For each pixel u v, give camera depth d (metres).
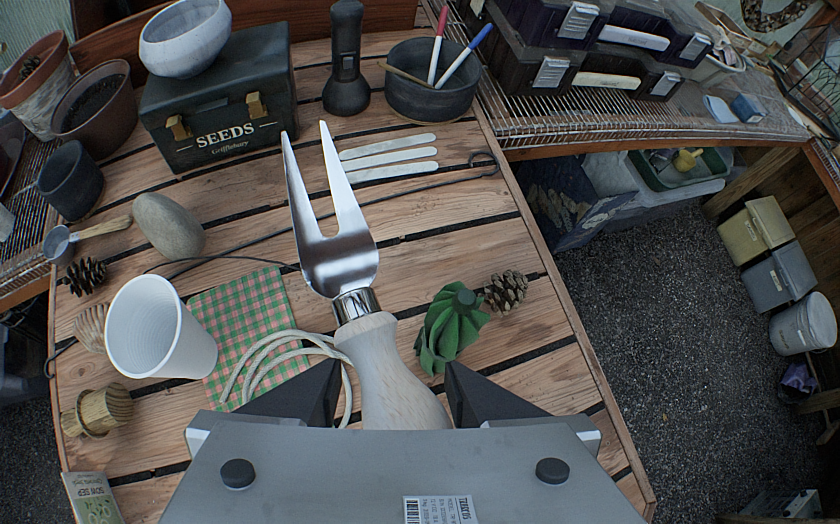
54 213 0.285
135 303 0.239
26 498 0.376
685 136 0.854
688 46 0.615
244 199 0.411
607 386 0.482
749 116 0.907
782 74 1.358
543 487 0.058
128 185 0.347
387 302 0.431
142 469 0.251
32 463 0.457
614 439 0.457
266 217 0.414
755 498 1.365
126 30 0.288
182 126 0.316
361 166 0.483
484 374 0.438
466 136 0.563
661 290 1.633
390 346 0.135
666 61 0.654
